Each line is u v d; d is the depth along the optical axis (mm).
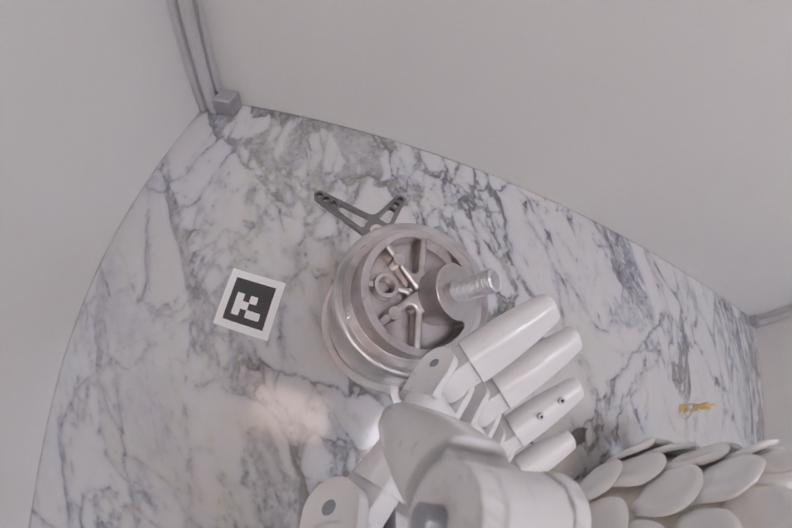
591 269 365
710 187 258
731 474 97
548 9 176
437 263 177
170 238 258
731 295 441
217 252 266
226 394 220
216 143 314
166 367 213
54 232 155
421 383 72
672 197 304
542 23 190
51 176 137
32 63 82
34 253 135
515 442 86
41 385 145
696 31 127
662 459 164
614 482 178
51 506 113
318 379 245
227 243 272
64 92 121
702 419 317
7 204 100
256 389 229
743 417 347
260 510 187
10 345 112
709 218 301
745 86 135
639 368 323
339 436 229
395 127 348
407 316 158
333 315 157
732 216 274
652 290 387
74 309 193
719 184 246
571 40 194
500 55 232
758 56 106
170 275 245
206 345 231
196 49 236
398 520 52
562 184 361
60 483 128
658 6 129
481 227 345
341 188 324
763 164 184
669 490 130
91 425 167
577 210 396
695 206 296
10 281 112
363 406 244
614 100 229
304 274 278
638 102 218
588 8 161
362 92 308
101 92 160
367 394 249
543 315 73
